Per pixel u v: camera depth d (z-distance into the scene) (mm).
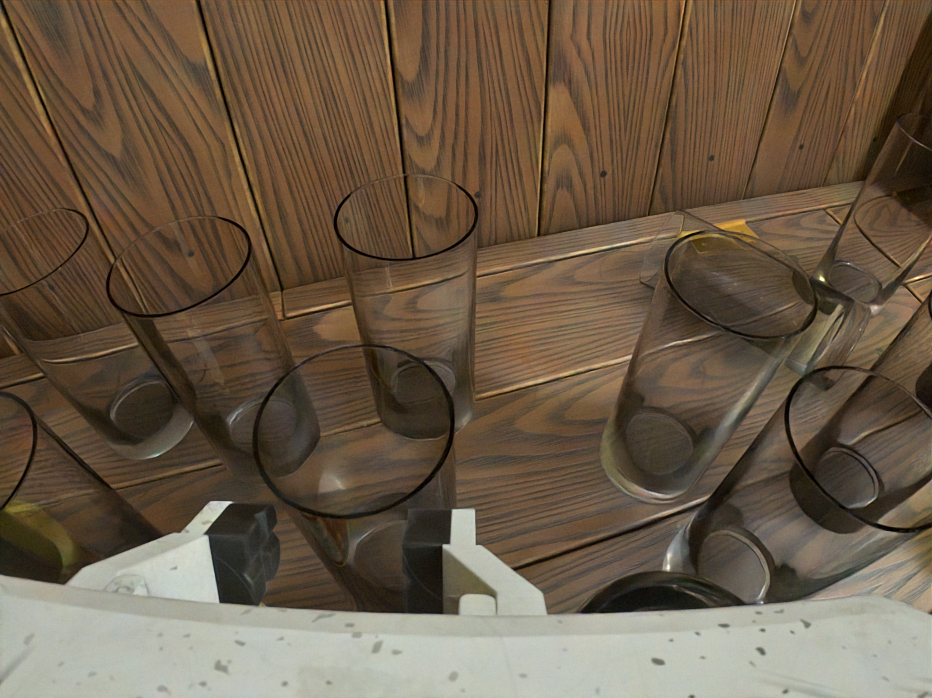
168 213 357
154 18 276
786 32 398
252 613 70
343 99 344
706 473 319
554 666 61
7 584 70
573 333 392
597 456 328
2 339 373
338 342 387
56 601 67
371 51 329
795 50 411
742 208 494
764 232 471
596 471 322
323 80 332
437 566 105
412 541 105
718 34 385
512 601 85
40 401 353
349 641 65
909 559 278
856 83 451
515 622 70
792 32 400
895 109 486
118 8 266
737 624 67
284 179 368
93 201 334
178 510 304
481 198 427
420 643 65
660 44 379
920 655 57
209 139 334
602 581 280
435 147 387
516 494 313
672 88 411
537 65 366
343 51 324
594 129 414
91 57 277
